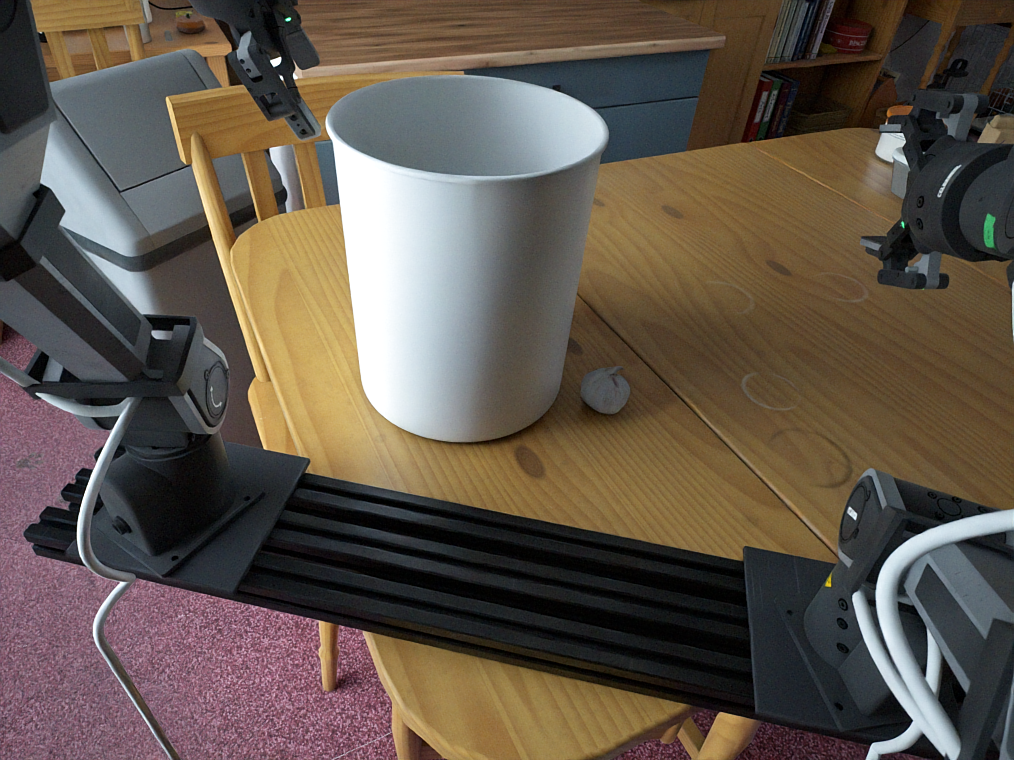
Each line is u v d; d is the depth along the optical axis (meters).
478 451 0.669
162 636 1.284
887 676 0.289
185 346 0.424
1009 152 0.424
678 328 0.847
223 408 0.491
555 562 0.562
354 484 0.588
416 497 0.581
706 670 0.486
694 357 0.804
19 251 0.290
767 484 0.662
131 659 1.247
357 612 0.501
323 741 1.161
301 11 1.531
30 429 1.659
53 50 1.456
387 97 0.632
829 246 1.036
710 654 0.489
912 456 0.700
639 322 0.852
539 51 1.415
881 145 1.311
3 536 1.426
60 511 0.548
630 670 0.477
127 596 1.341
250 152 1.029
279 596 0.510
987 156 0.425
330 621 0.518
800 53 2.871
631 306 0.878
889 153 1.297
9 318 0.336
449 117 0.674
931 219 0.450
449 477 0.641
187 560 0.514
